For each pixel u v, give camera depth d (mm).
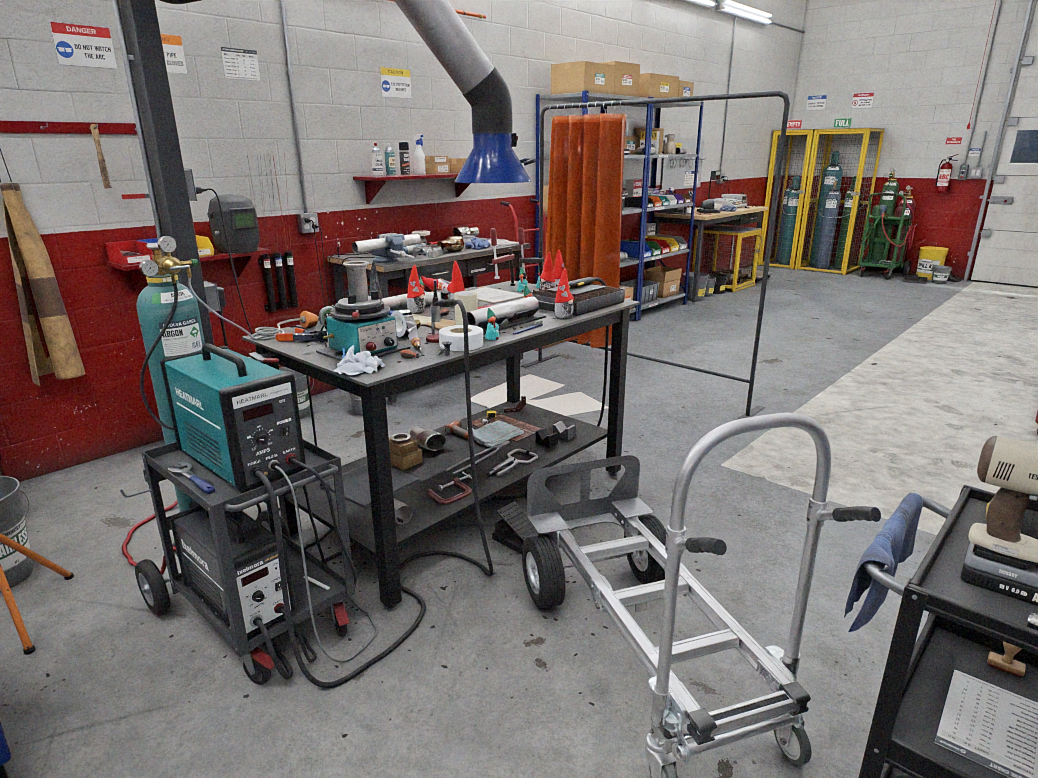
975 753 1165
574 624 2259
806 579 1605
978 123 7577
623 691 1979
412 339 2313
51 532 2827
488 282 5360
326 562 2609
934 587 1085
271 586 1988
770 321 6184
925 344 5433
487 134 2441
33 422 3245
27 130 2955
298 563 2349
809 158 8340
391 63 4240
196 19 3359
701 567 2562
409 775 1718
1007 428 3805
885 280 8049
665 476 3275
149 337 2081
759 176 8603
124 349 3471
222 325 2650
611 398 3145
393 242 3865
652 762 1632
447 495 2659
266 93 3703
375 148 4094
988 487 3149
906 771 1143
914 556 2622
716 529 2817
